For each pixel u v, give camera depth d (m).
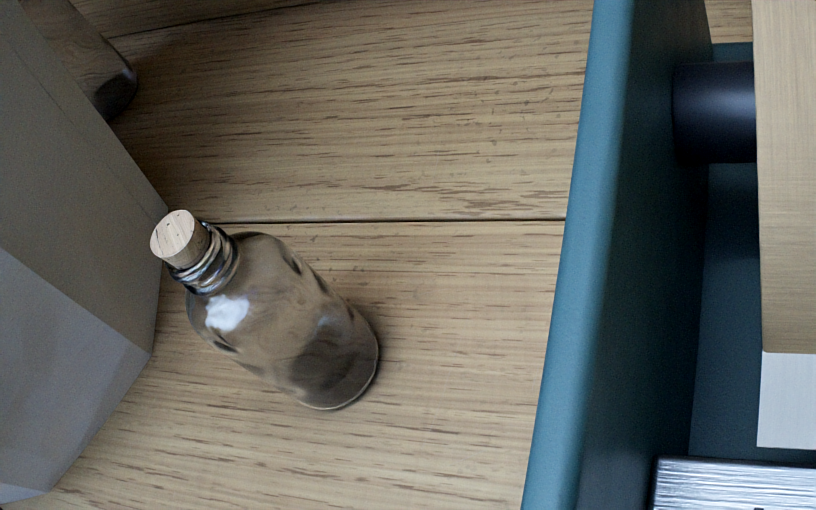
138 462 0.331
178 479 0.320
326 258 0.342
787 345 0.154
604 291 0.126
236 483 0.309
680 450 0.207
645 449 0.160
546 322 0.292
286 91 0.398
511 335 0.295
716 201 0.255
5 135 0.274
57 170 0.304
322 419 0.308
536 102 0.338
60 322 0.303
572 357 0.121
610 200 0.132
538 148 0.327
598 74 0.143
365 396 0.306
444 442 0.286
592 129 0.138
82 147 0.324
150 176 0.408
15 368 0.294
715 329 0.236
